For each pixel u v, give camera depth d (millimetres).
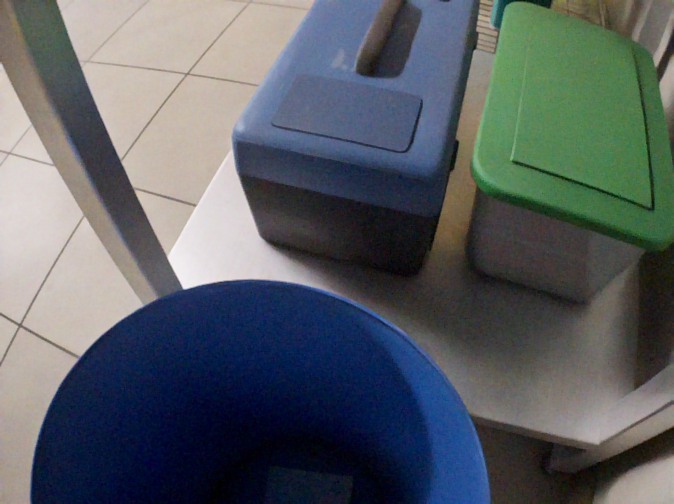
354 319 349
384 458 529
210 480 604
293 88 485
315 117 462
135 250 452
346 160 446
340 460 658
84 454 335
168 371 404
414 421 388
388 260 559
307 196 499
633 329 543
